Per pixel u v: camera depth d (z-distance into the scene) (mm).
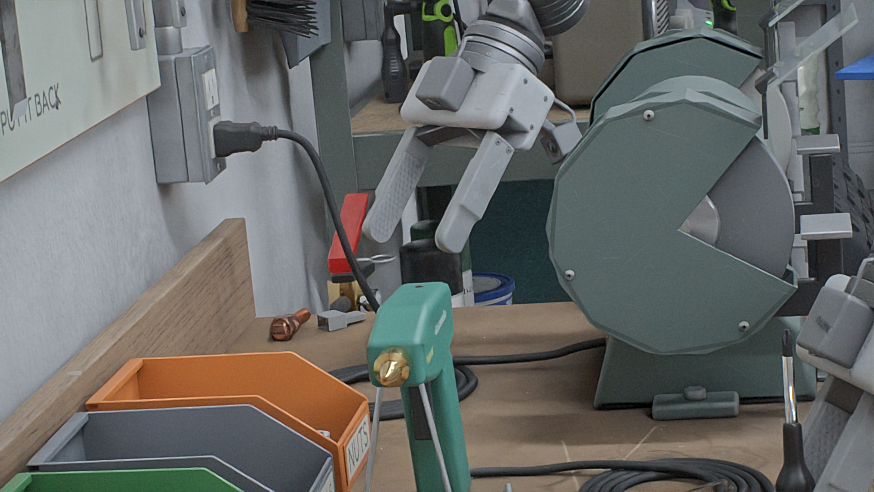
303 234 2284
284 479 1415
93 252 1607
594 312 1463
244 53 2080
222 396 1431
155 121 1759
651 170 1435
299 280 2255
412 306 1302
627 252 1450
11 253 1441
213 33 1973
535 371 1685
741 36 2129
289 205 2229
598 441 1506
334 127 2211
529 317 1843
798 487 1171
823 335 1160
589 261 1455
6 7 1312
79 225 1579
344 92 2201
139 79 1680
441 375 1349
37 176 1498
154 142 1763
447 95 1604
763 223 1443
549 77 2462
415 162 1658
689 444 1482
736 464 1416
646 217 1442
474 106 1602
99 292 1616
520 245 2945
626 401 1567
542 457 1483
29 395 1460
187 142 1759
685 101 1421
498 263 2955
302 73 2320
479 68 1615
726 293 1446
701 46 1711
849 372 1164
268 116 2161
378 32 2529
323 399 1527
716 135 1423
